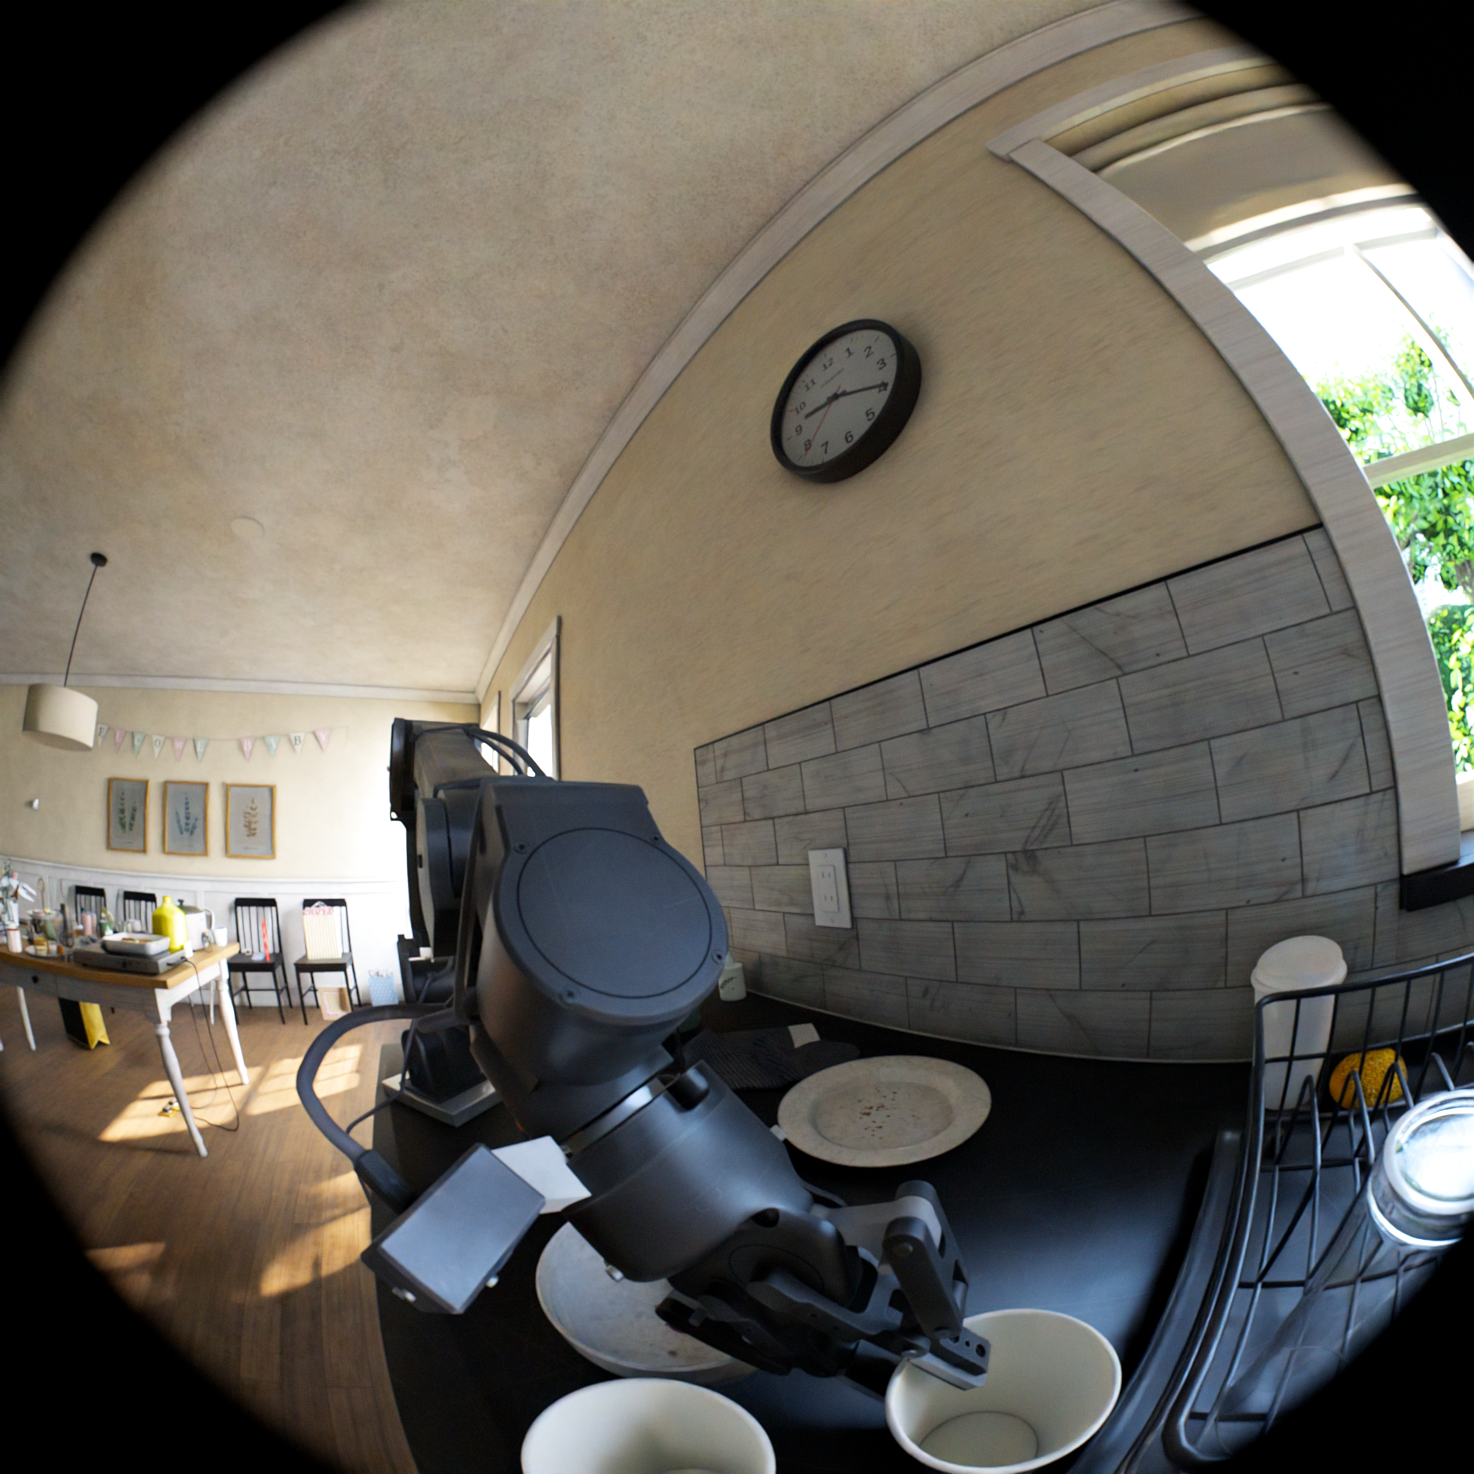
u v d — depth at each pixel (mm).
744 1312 90
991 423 501
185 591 1368
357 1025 109
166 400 503
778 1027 644
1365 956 182
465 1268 51
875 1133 343
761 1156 116
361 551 1722
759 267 876
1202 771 334
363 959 2853
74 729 667
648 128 477
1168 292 283
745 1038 595
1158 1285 97
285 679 2744
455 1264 50
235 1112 911
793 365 799
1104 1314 96
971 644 540
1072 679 439
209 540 1179
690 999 98
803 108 454
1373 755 201
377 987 2754
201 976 1059
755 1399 93
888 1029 585
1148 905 364
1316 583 238
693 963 106
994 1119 331
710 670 969
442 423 1220
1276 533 267
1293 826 261
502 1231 65
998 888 494
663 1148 105
